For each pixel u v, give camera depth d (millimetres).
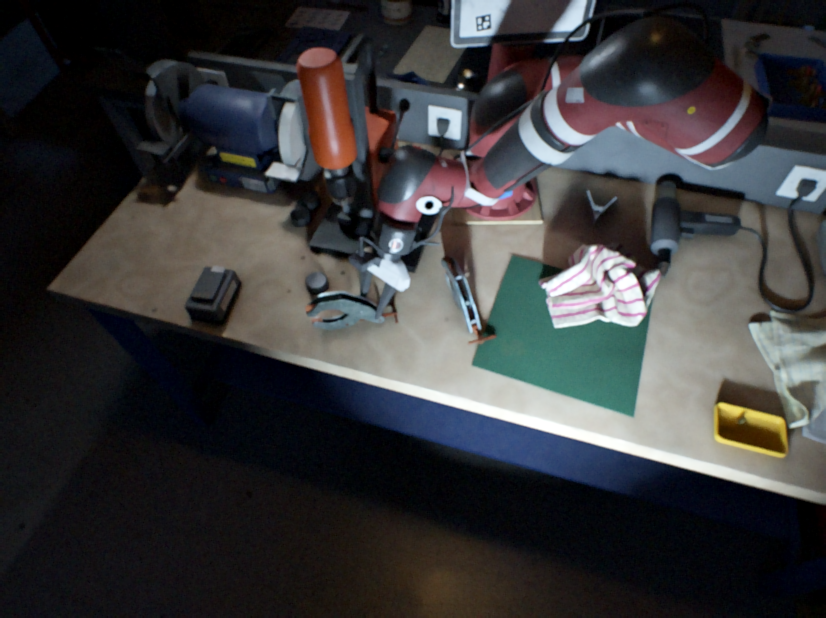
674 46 574
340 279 1183
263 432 1874
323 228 1247
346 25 1925
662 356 1053
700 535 1647
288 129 1156
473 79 1452
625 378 1024
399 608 1551
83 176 2684
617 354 1055
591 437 976
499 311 1121
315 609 1554
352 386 1771
